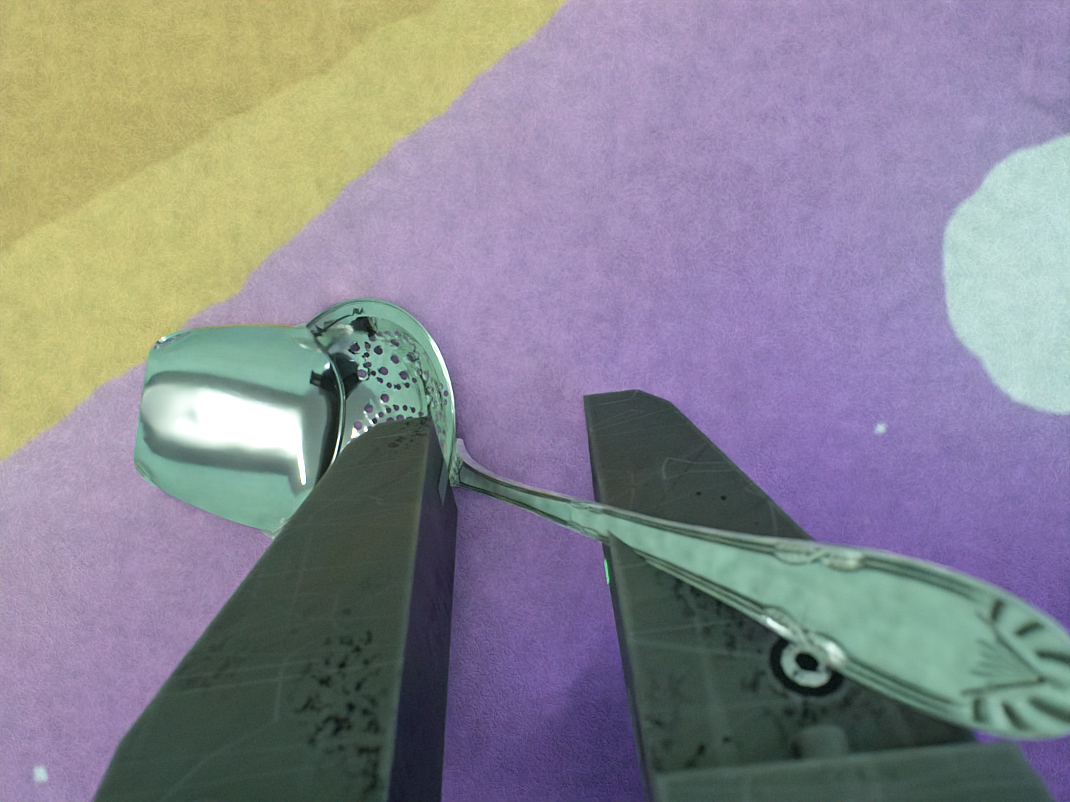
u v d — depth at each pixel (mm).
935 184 151
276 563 103
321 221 152
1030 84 151
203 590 158
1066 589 155
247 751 80
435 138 151
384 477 116
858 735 74
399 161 151
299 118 153
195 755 81
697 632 86
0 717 158
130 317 155
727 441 156
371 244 152
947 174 151
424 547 108
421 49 150
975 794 62
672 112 149
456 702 159
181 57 151
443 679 109
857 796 63
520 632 158
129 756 82
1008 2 150
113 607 157
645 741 76
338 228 152
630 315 154
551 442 156
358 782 76
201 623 158
